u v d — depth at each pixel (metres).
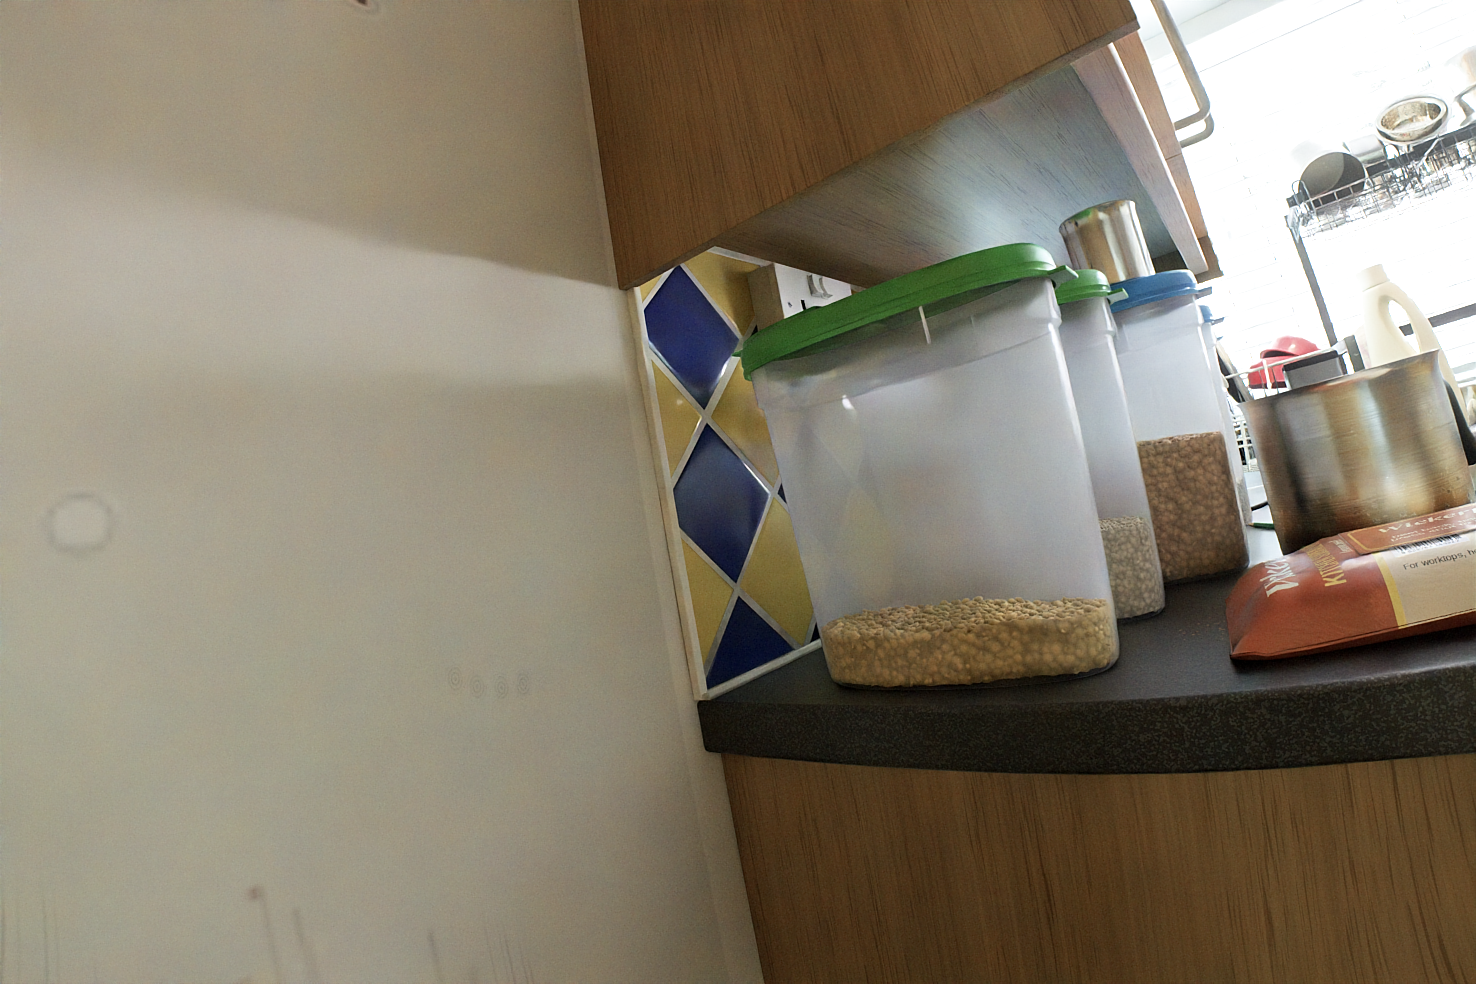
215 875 0.249
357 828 0.301
